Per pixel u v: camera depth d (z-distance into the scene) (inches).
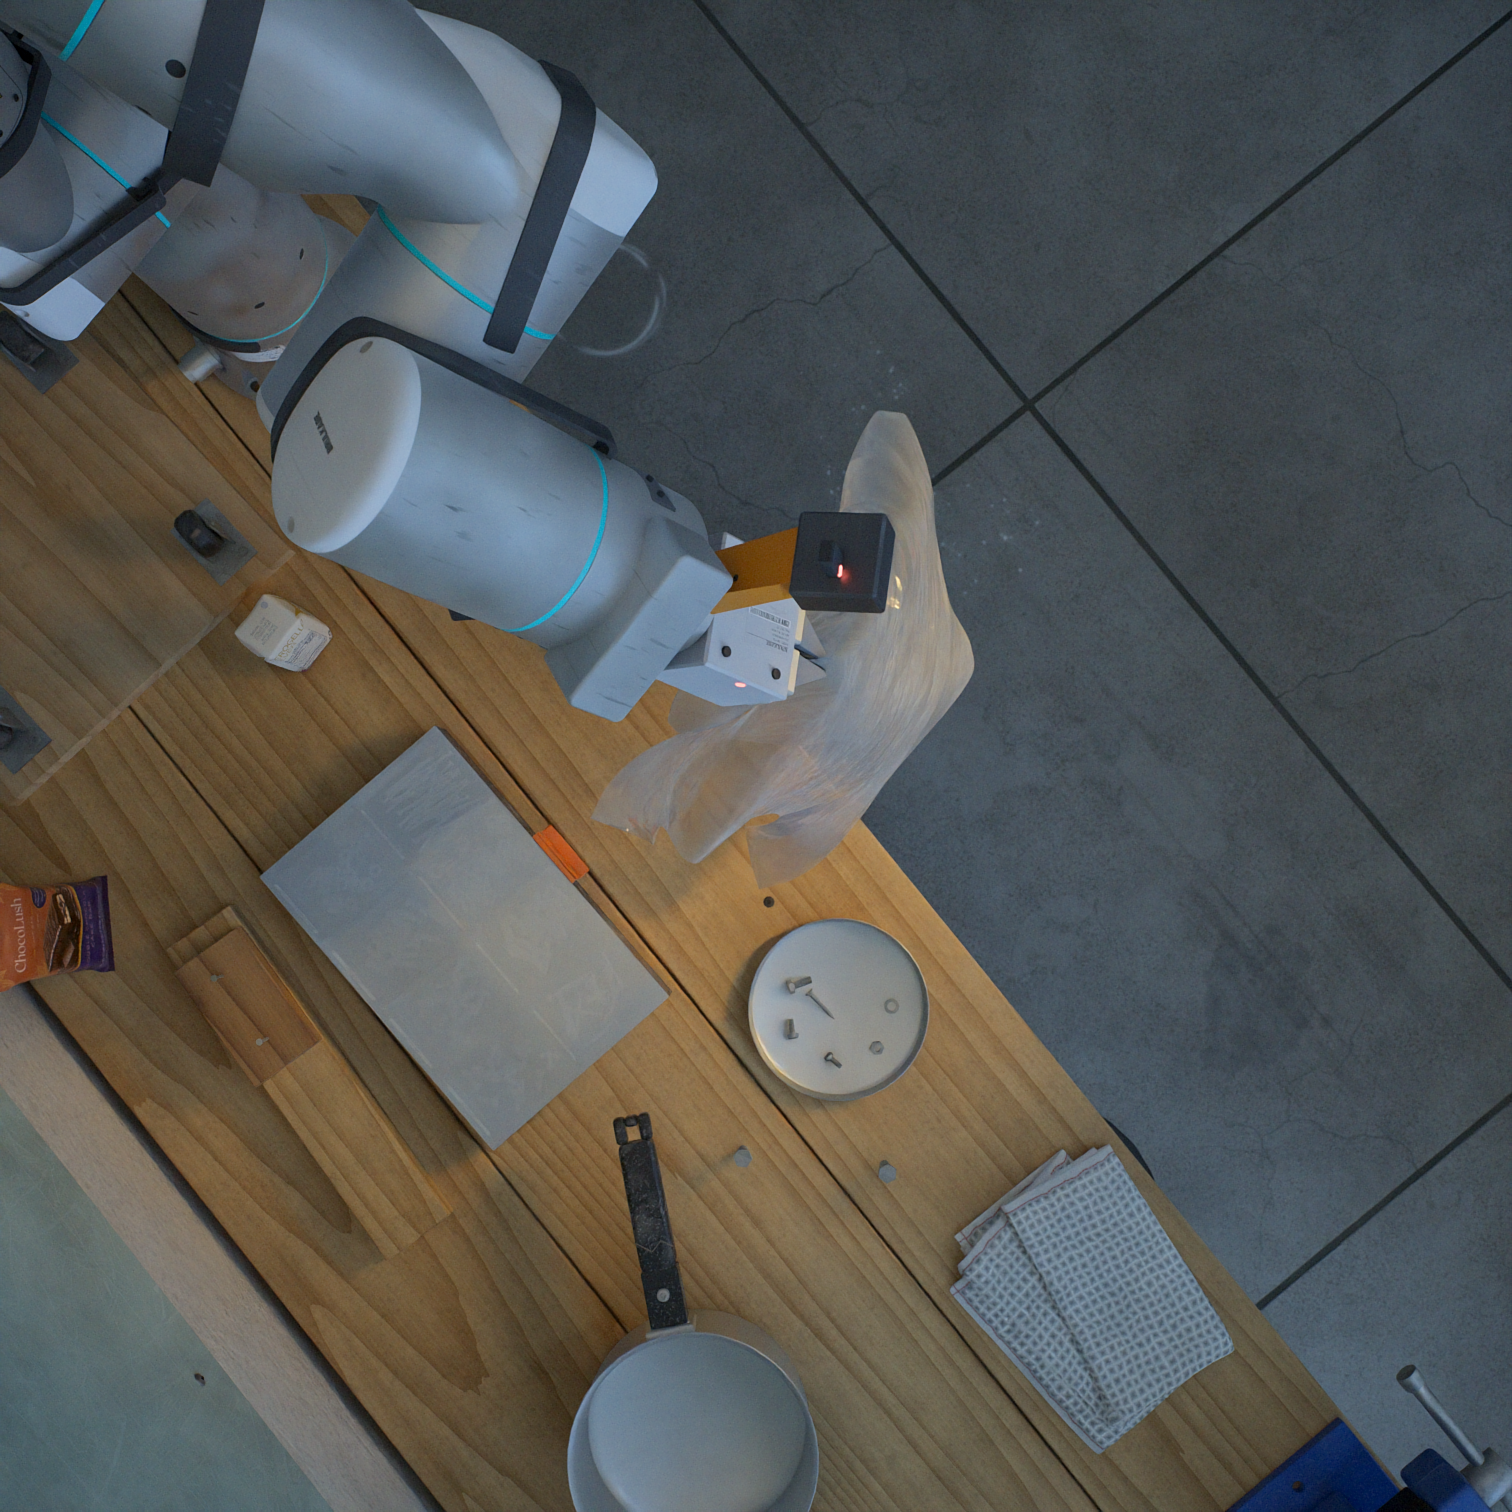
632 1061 52.73
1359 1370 87.23
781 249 89.85
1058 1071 52.72
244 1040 51.19
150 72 26.88
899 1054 52.66
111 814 53.07
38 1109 48.84
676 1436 52.10
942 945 52.90
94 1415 39.38
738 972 52.85
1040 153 90.10
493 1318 52.37
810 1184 52.56
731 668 34.04
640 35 90.37
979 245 89.87
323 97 27.45
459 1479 52.15
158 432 52.90
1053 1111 52.67
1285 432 89.43
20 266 37.45
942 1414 52.25
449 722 53.20
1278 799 88.55
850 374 89.55
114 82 27.31
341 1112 51.79
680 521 32.02
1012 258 89.84
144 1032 52.76
